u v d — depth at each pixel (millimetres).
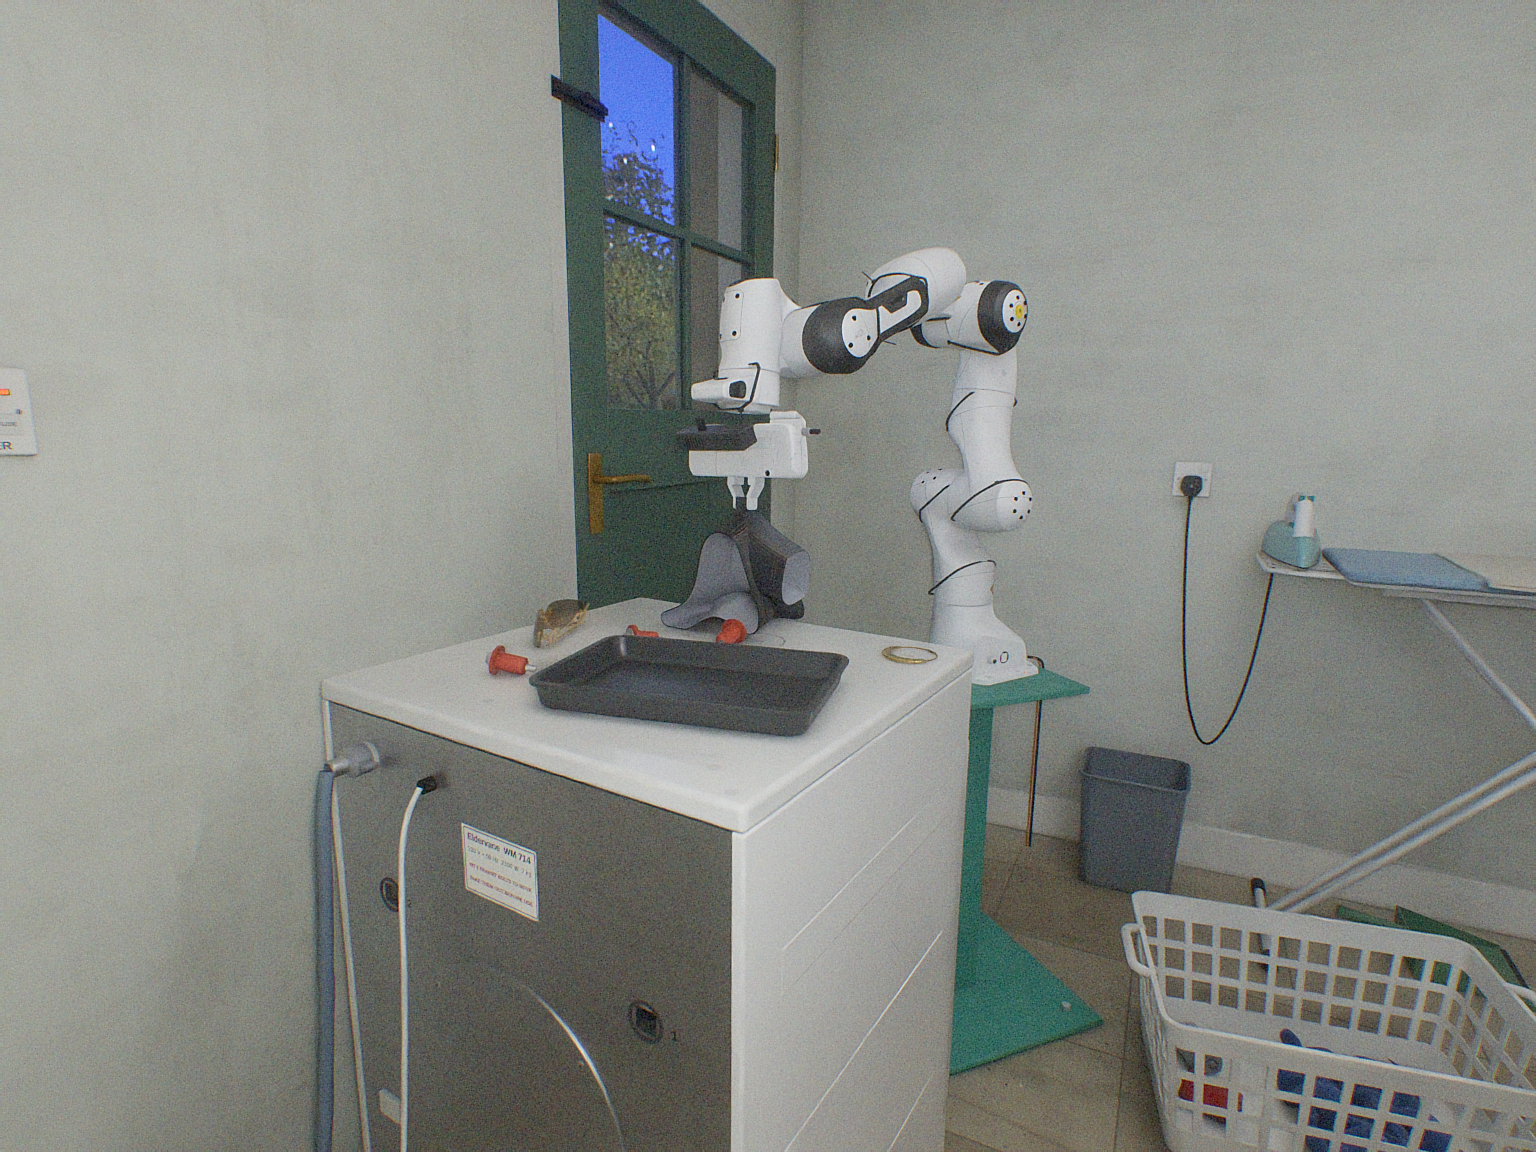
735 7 1974
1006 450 1492
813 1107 839
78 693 904
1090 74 2018
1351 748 2014
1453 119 1744
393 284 1209
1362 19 1781
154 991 1004
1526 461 1784
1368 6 1773
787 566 1254
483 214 1347
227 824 1064
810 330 1136
